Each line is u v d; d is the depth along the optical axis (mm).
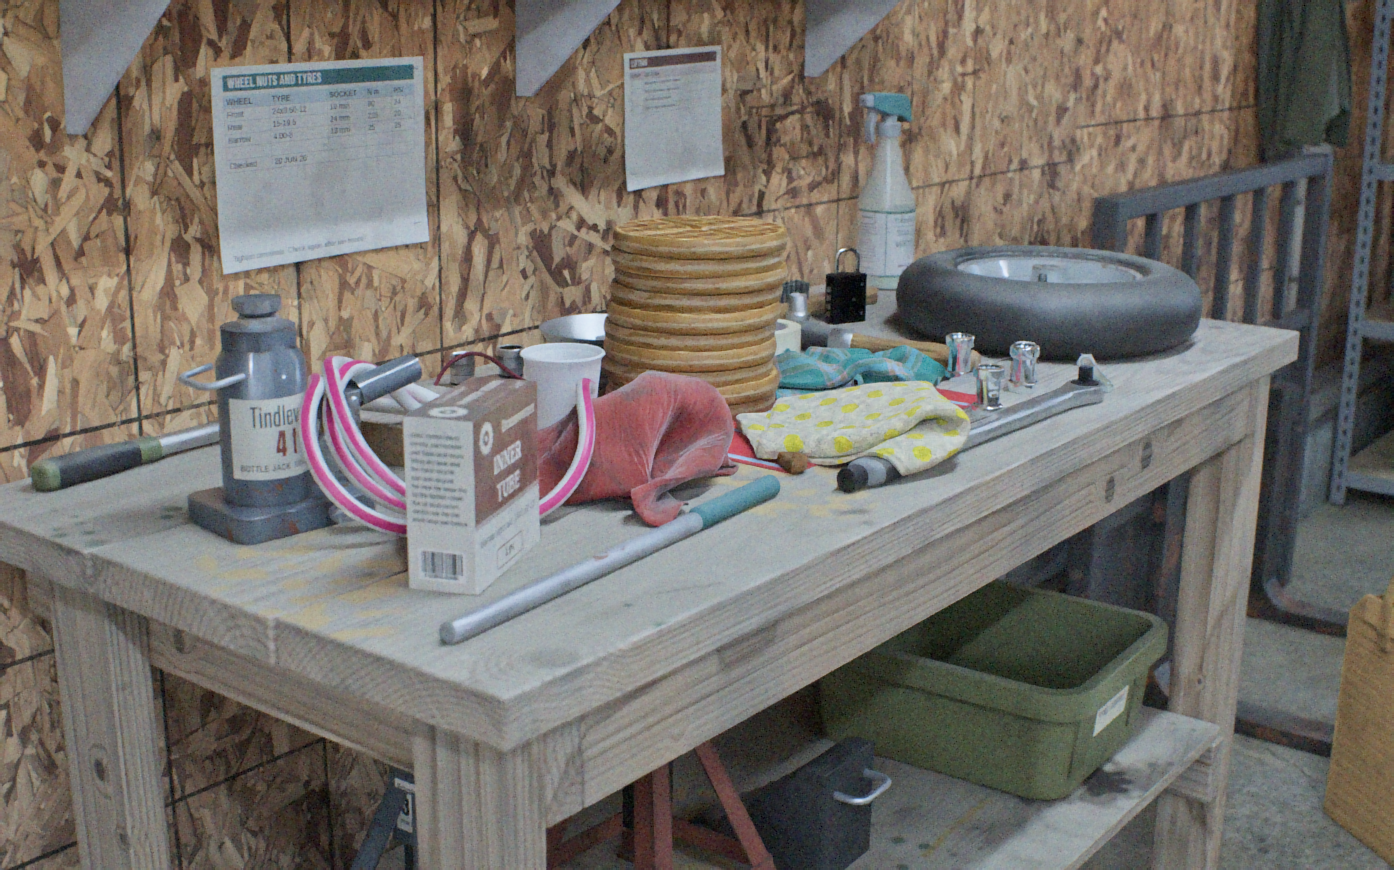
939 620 2465
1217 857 2412
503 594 1237
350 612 1197
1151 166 3462
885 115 2413
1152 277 2058
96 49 1443
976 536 1604
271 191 1693
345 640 1147
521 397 1288
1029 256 2259
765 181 2380
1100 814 2074
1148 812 2791
